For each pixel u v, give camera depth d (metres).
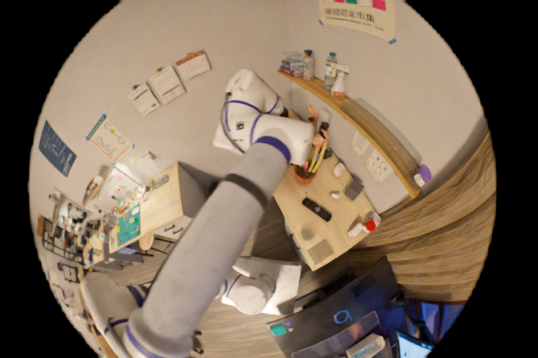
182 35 0.398
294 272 0.787
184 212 0.968
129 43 0.235
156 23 0.233
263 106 0.354
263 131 0.289
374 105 0.456
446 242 0.180
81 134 0.393
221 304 1.197
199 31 0.422
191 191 1.257
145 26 0.206
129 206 1.034
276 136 0.264
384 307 0.433
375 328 0.374
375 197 0.721
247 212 0.193
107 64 0.233
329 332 0.457
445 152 0.194
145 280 1.364
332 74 0.475
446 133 0.162
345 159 0.886
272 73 0.863
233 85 0.311
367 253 0.839
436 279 0.192
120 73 0.356
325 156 0.907
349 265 1.192
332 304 0.542
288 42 0.657
